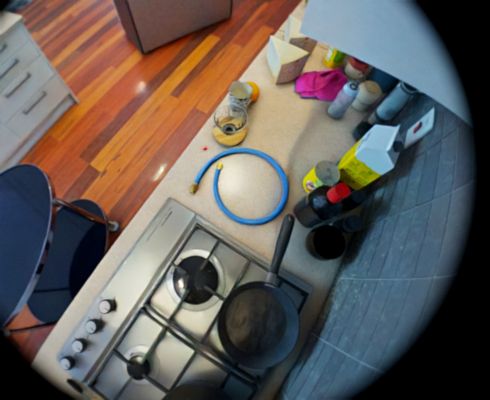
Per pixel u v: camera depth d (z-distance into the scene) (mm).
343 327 460
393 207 538
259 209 723
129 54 2290
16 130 1636
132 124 1942
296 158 790
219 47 2294
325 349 469
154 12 1947
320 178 651
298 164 781
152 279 639
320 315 587
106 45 2364
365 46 365
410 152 582
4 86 1394
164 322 599
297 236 688
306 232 692
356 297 483
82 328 585
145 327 594
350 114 860
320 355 471
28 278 801
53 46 2413
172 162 1794
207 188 754
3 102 1442
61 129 1945
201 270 625
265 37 2349
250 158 793
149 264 654
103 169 1782
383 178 677
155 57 2258
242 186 754
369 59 379
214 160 777
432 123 515
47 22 2631
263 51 1000
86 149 1857
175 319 602
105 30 2475
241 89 809
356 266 560
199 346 548
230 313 566
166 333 588
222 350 569
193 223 704
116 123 1951
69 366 517
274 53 878
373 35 343
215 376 544
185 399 485
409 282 353
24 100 1582
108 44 2370
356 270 550
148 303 596
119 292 624
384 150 519
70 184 1738
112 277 644
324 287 629
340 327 471
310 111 867
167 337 584
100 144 1872
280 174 755
